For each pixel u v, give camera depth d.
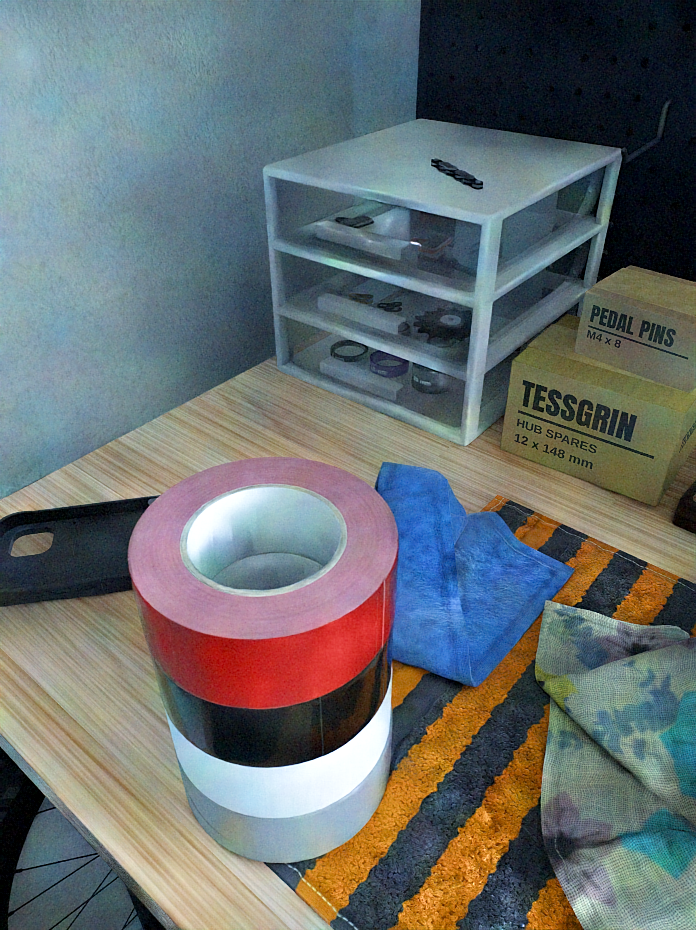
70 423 0.674
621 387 0.484
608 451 0.505
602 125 0.647
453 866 0.310
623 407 0.482
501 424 0.591
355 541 0.261
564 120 0.637
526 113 0.656
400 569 0.428
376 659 0.265
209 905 0.303
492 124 0.681
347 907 0.298
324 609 0.235
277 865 0.311
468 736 0.359
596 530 0.487
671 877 0.284
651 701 0.350
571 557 0.460
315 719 0.257
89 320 0.649
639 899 0.286
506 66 0.648
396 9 0.721
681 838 0.292
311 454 0.559
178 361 0.748
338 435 0.580
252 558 0.307
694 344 0.459
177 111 0.638
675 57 0.563
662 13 0.555
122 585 0.435
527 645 0.404
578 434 0.513
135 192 0.636
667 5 0.550
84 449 0.698
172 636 0.237
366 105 0.793
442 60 0.683
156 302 0.698
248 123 0.702
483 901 0.299
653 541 0.477
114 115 0.594
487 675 0.386
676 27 0.553
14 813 0.722
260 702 0.244
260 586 0.318
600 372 0.500
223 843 0.314
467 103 0.687
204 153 0.676
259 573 0.313
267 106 0.712
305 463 0.299
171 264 0.695
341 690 0.255
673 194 0.608
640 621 0.418
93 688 0.389
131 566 0.252
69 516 0.488
